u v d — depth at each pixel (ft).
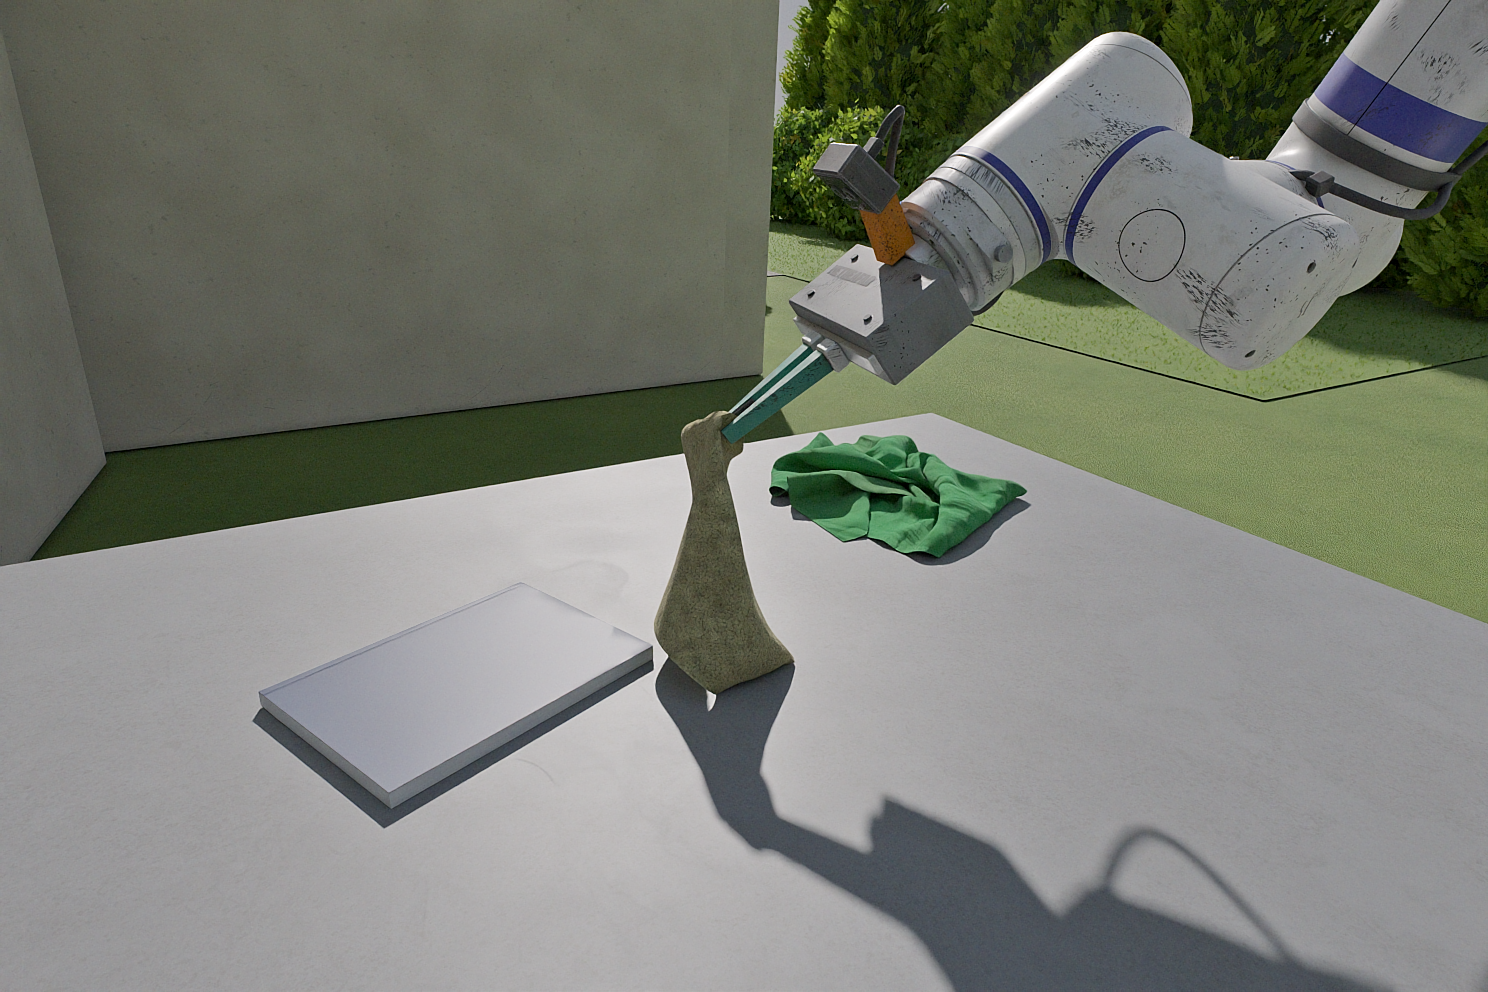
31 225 9.522
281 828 1.637
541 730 1.923
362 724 1.859
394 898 1.501
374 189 11.918
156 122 10.518
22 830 1.612
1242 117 26.789
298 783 1.747
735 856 1.613
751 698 2.057
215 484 10.604
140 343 11.160
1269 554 2.883
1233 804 1.788
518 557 2.671
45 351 9.539
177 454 11.459
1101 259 1.970
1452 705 2.137
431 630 2.205
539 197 13.055
